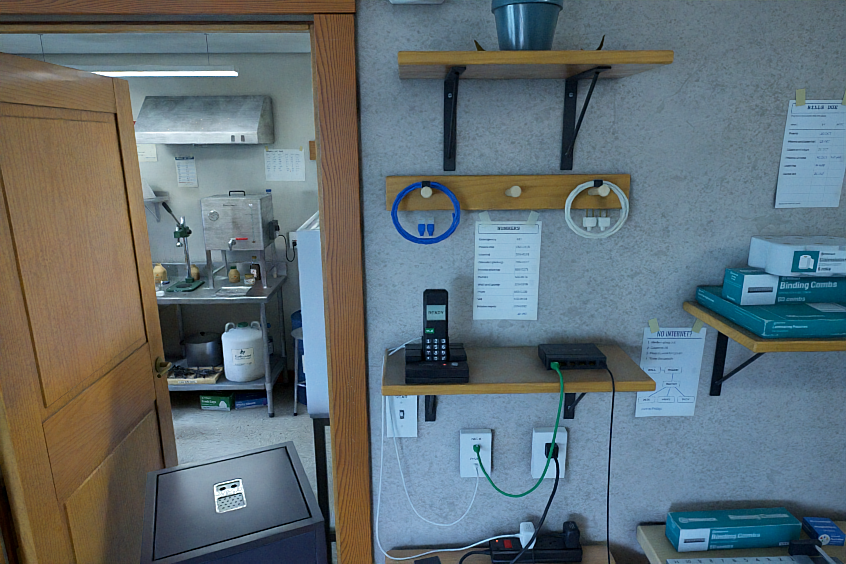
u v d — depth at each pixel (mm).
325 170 1101
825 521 1293
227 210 3541
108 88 1864
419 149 1112
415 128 1101
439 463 1292
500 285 1186
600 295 1199
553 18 905
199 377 3716
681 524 1242
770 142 1125
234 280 3812
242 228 3572
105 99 1845
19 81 1433
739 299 1047
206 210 3538
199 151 3819
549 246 1168
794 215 1165
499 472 1302
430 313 1044
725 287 1089
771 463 1314
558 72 981
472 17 1053
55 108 1592
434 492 1312
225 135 3365
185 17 1118
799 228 1172
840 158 1136
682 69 1086
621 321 1215
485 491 1314
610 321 1214
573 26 1061
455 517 1330
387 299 1189
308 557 1389
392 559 1293
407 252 1164
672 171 1135
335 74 1056
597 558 1292
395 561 1286
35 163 1496
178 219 3933
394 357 1162
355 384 1218
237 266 4006
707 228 1167
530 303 1196
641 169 1133
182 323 4046
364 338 1194
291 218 3951
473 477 1304
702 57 1081
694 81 1092
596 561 1282
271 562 1350
